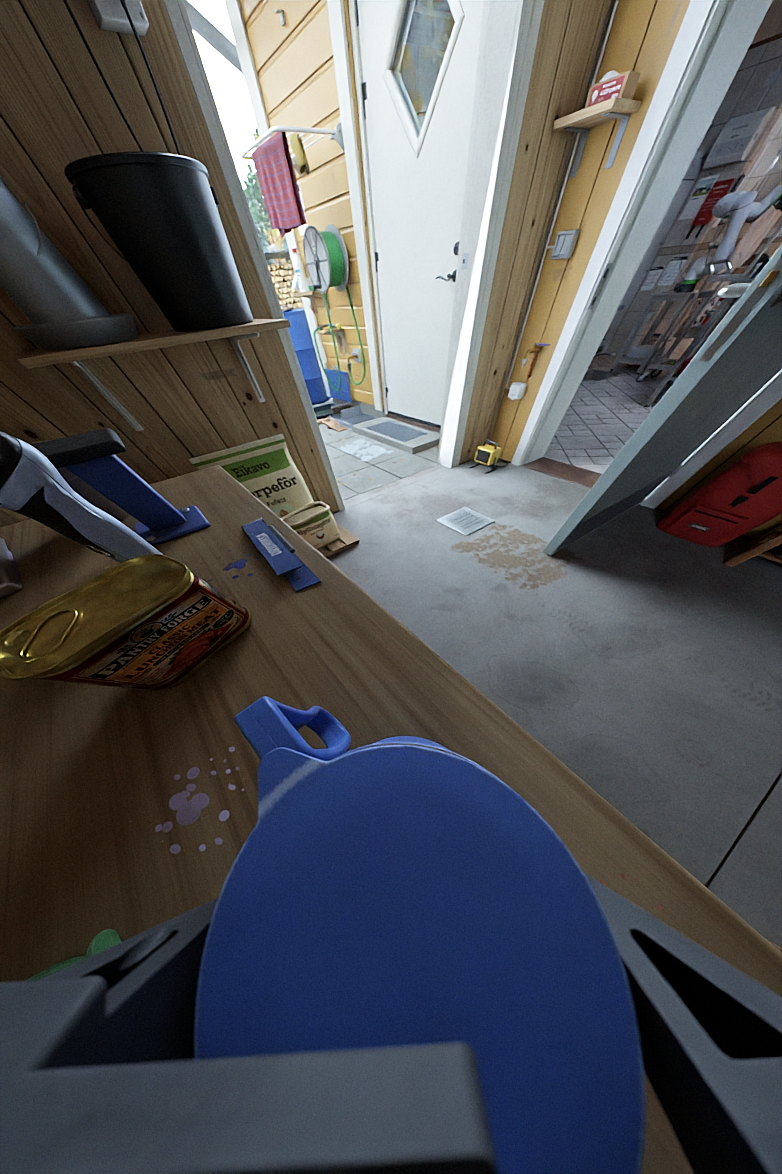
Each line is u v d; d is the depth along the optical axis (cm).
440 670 18.7
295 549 28.6
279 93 152.7
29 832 14.5
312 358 285.7
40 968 11.4
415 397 229.8
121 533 22.3
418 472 203.7
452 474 197.8
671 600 113.7
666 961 5.4
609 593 118.4
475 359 144.8
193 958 5.7
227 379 97.6
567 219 110.3
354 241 176.8
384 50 117.0
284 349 99.6
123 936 11.9
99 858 13.6
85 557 30.4
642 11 77.0
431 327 180.9
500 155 90.9
